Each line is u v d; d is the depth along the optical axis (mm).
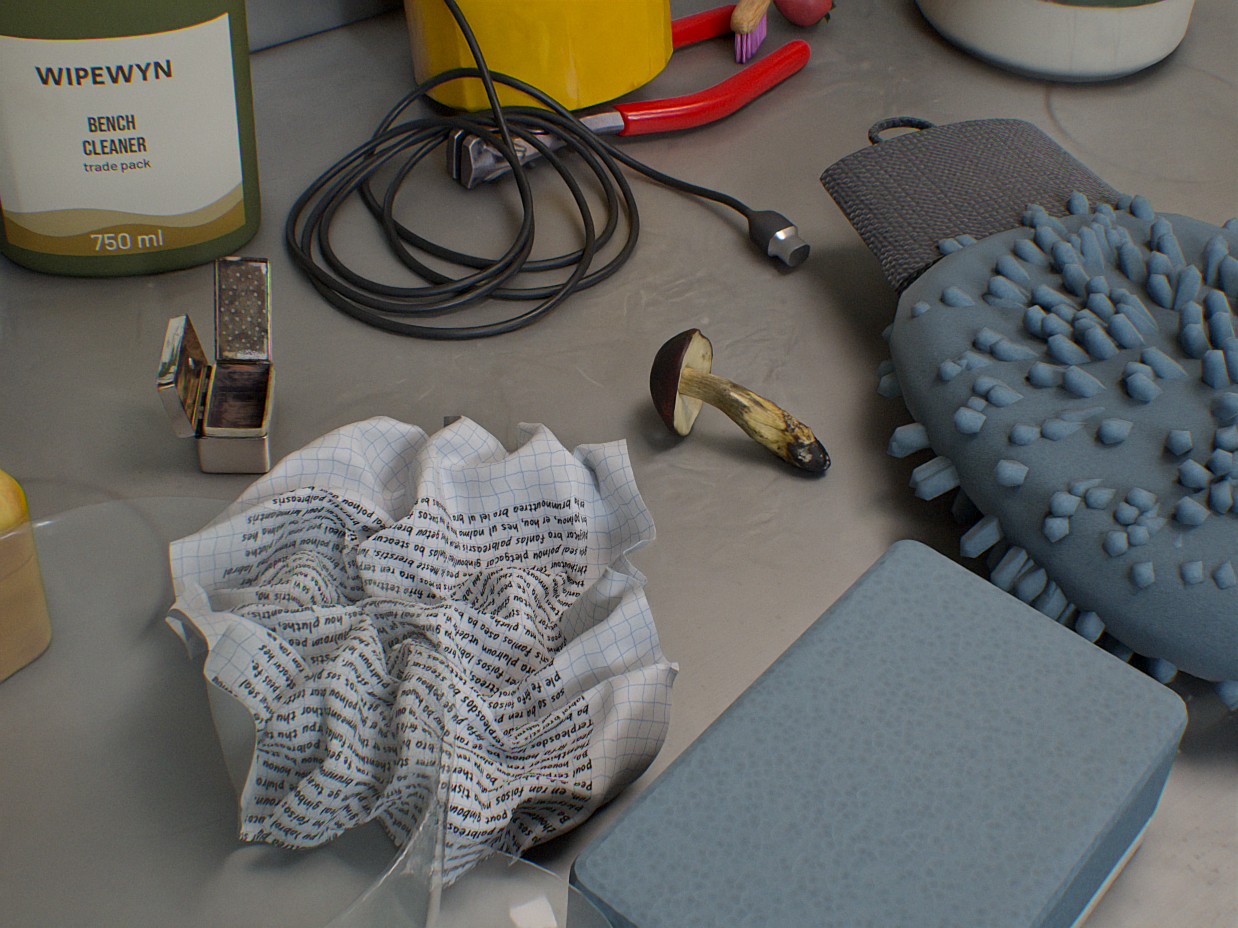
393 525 558
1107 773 471
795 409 652
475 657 544
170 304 673
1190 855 520
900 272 650
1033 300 616
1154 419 576
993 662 497
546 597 566
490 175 738
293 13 807
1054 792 465
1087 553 542
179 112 646
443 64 756
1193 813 531
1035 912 439
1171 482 556
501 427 635
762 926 430
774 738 472
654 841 446
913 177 684
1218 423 575
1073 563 545
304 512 561
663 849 445
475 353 663
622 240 721
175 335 600
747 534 604
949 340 604
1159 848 521
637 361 666
